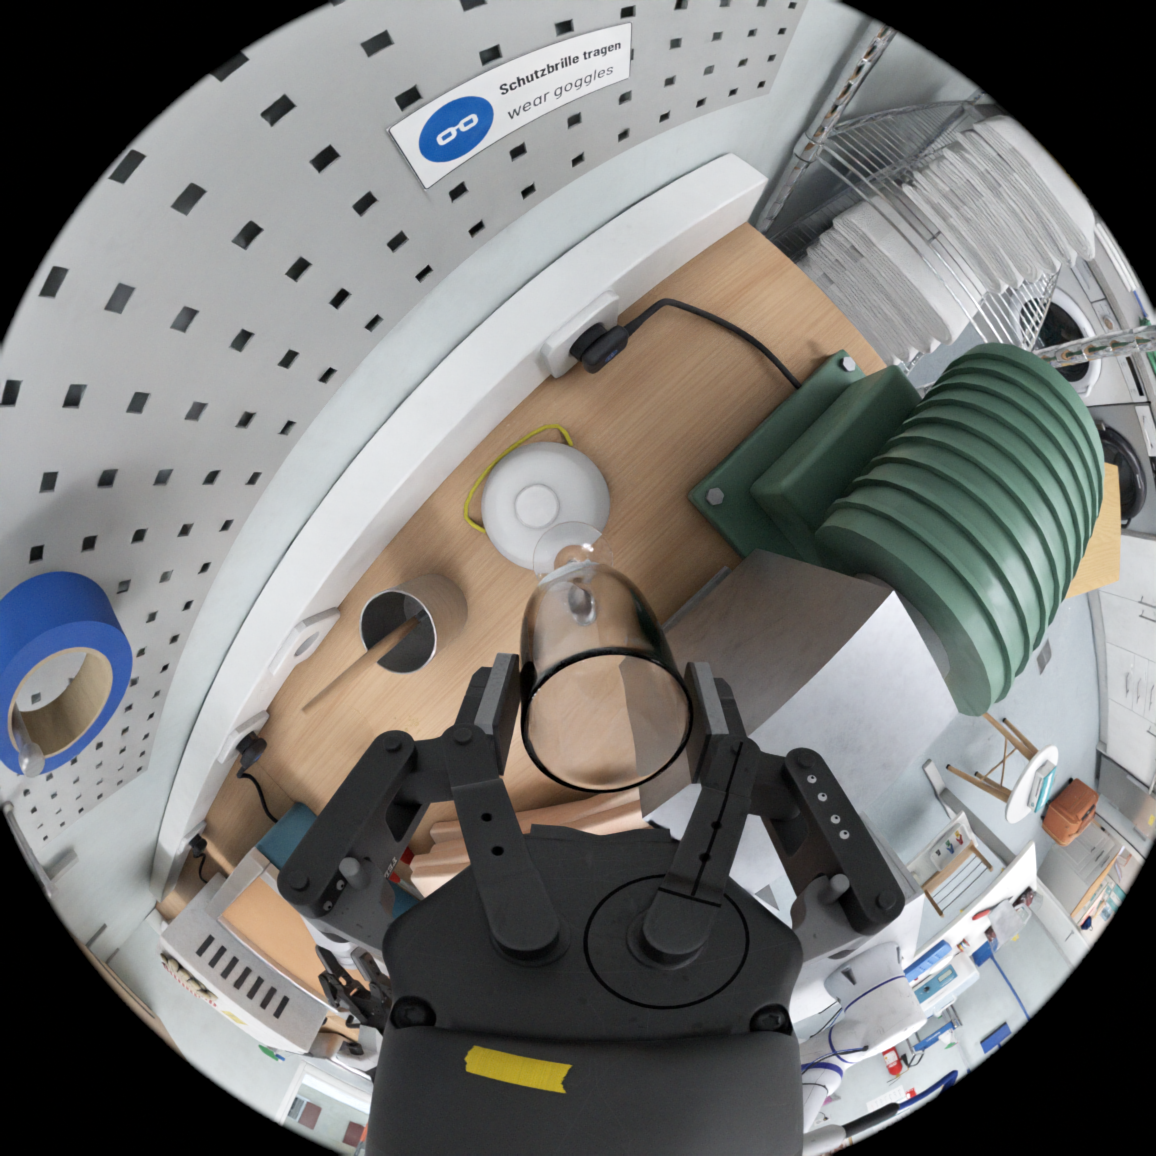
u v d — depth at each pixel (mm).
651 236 307
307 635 395
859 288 532
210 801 502
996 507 155
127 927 417
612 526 433
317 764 490
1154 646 662
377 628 388
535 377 387
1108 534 707
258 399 174
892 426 298
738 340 401
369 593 452
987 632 154
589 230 311
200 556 216
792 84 185
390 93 74
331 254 137
